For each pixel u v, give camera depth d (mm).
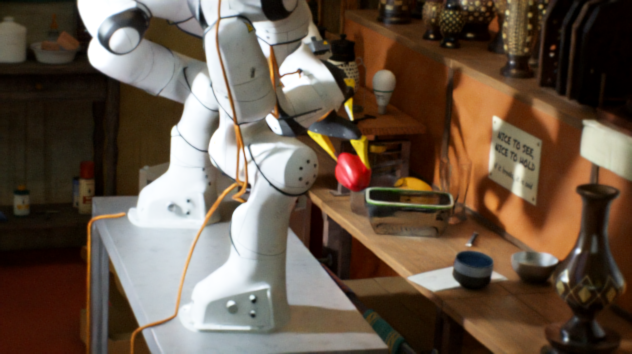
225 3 2885
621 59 3298
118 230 3622
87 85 5413
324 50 3568
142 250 3486
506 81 3570
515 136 3498
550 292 3209
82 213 5625
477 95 3679
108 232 3605
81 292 5401
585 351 2770
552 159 3342
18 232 5794
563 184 3300
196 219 3691
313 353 2946
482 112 3657
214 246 3542
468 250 3240
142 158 5880
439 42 4029
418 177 4021
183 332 3006
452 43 3947
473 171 3717
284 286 3070
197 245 3543
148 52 3508
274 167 2926
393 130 3825
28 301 5287
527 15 3573
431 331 4197
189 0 2925
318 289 3291
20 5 5571
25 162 5731
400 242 3491
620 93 3319
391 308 4416
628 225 3058
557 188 3326
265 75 2903
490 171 3626
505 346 2895
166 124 5876
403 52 4092
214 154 3048
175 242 3556
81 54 5526
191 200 3675
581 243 2771
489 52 3924
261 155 2949
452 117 3817
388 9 4266
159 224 3662
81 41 5522
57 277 5541
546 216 3378
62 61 5366
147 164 5893
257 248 3012
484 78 3635
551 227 3358
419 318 4290
